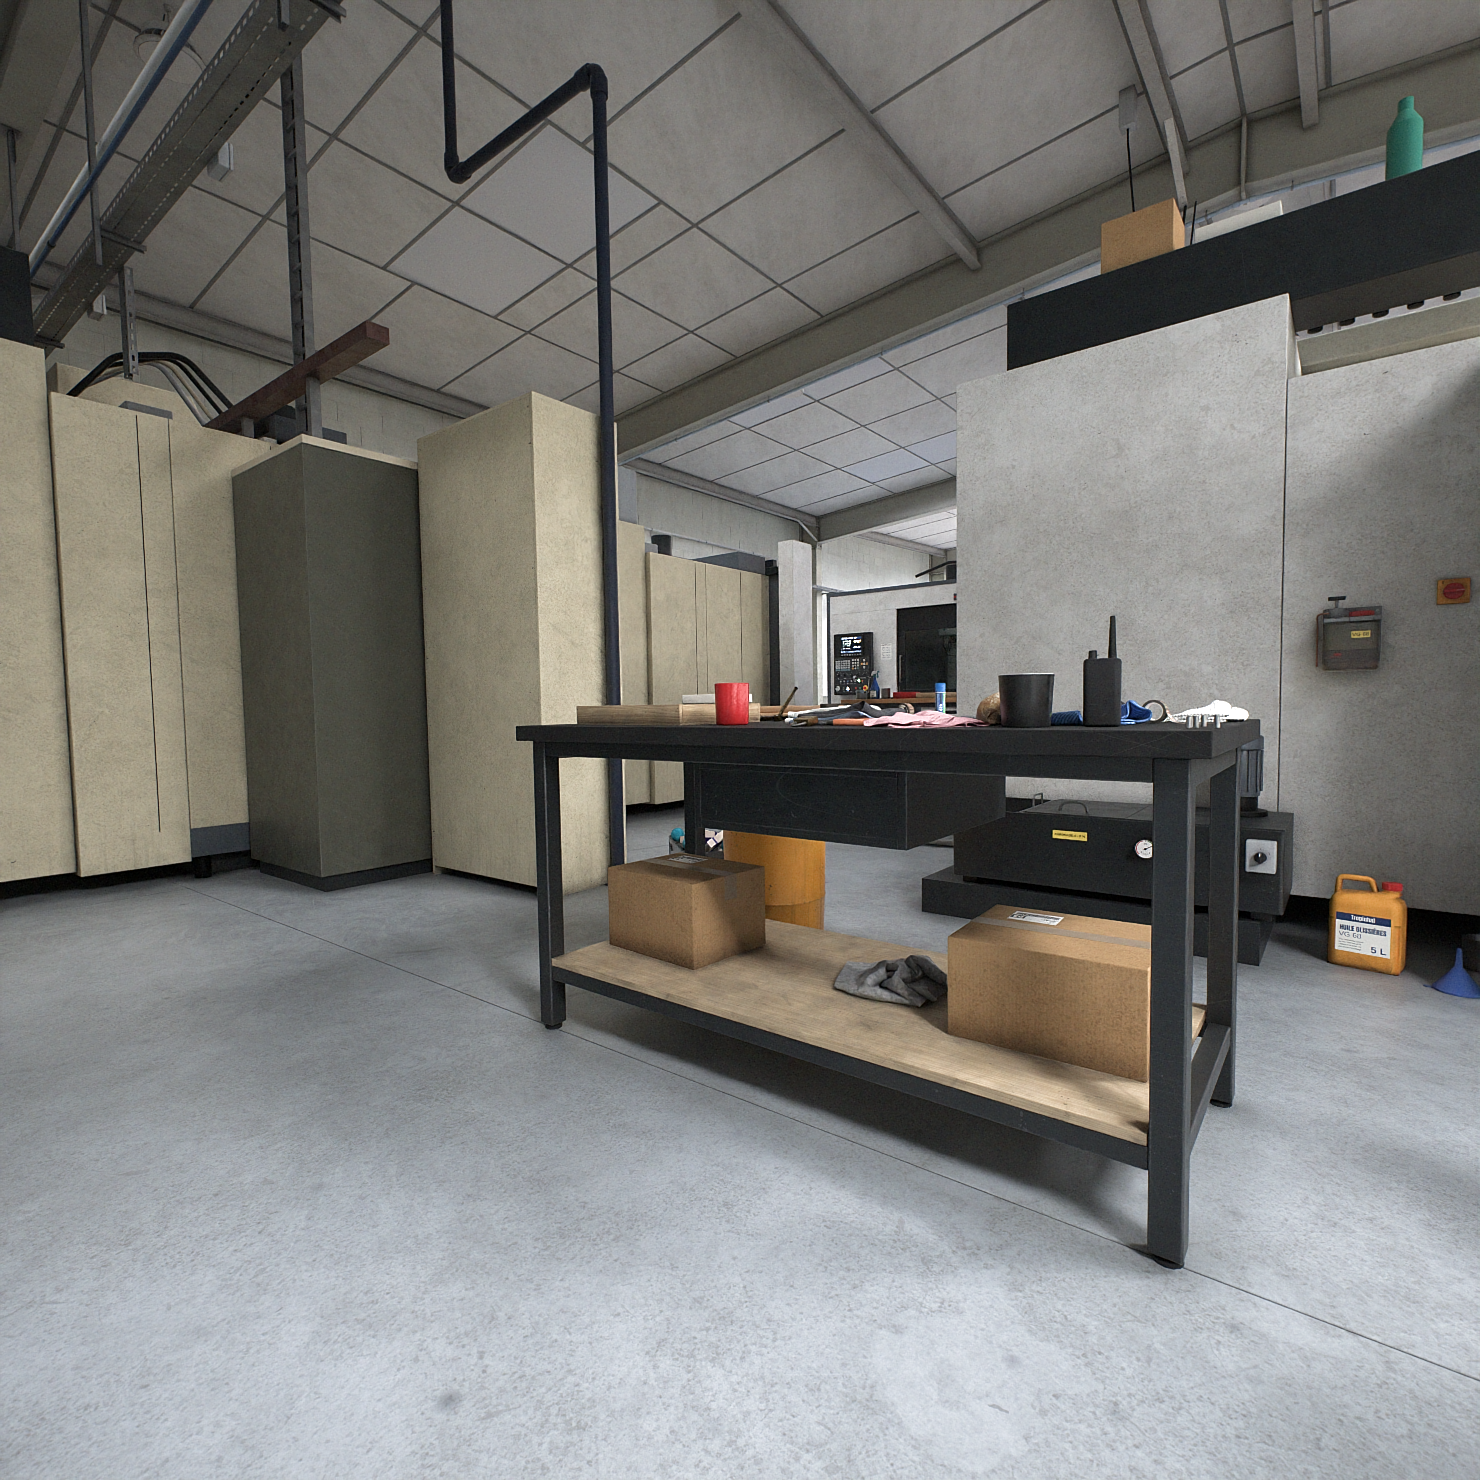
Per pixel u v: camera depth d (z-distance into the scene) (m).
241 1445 0.923
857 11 4.666
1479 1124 1.570
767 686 7.215
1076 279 7.711
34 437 3.568
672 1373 1.014
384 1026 2.141
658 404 9.581
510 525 3.547
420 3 4.400
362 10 4.413
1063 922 1.636
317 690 3.658
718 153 5.690
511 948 2.818
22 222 5.803
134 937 3.031
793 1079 1.802
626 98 5.151
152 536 3.884
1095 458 3.191
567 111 5.215
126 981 2.533
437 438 3.873
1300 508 2.784
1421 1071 1.794
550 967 2.082
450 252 6.546
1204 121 5.769
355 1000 2.336
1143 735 1.139
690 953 1.966
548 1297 1.148
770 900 2.604
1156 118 5.692
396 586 3.948
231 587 4.161
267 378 7.889
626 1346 1.058
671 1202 1.363
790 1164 1.470
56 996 2.408
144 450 3.851
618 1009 2.235
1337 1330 1.066
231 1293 1.165
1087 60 5.150
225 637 4.144
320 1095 1.762
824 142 5.665
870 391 9.840
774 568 7.064
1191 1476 0.869
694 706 1.890
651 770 6.097
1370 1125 1.572
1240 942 2.537
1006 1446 0.908
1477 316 3.052
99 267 3.573
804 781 1.655
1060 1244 1.243
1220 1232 1.265
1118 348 3.118
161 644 3.923
